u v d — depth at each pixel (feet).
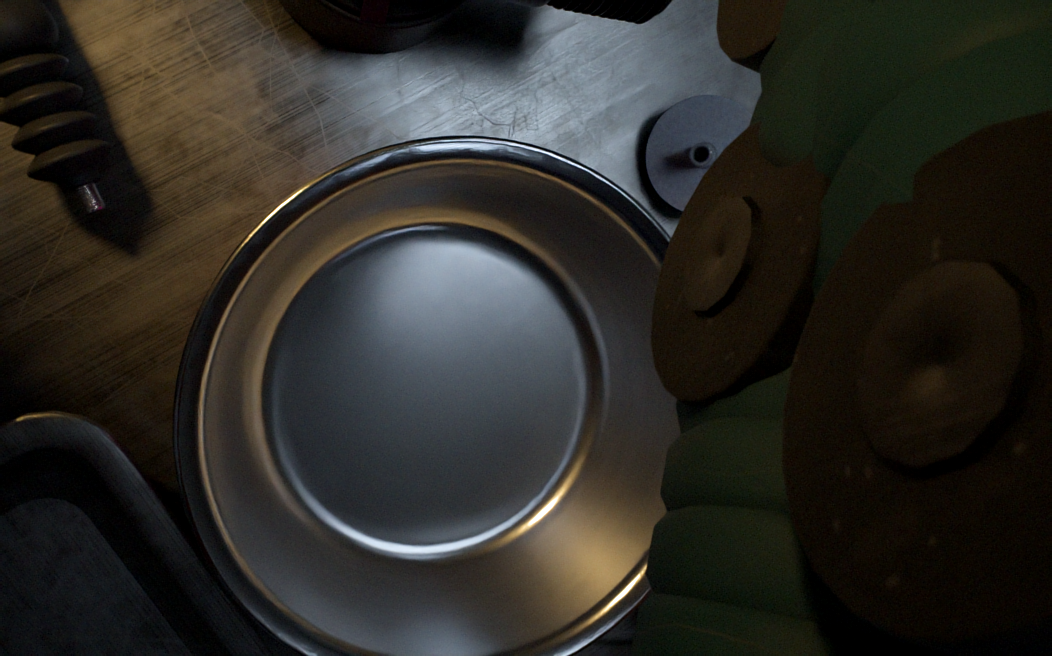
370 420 0.782
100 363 0.731
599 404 0.840
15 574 0.717
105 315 0.728
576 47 0.826
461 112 0.799
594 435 0.841
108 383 0.734
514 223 0.778
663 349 0.166
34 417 0.657
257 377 0.741
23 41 0.632
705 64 0.868
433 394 0.797
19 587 0.719
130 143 0.719
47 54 0.648
